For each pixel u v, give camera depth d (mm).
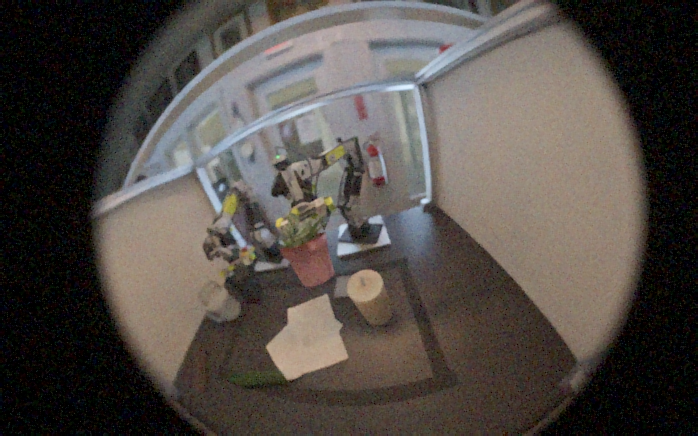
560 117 98
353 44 862
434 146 571
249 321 334
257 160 1262
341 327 313
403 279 409
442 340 232
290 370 206
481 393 107
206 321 308
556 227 155
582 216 100
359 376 200
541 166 169
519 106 167
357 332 296
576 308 88
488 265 351
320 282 254
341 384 186
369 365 220
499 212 318
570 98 67
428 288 360
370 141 1224
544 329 138
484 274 333
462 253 425
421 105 485
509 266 297
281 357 239
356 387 179
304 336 295
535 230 208
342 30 772
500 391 93
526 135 180
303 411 127
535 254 210
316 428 97
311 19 103
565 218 134
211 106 876
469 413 84
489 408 76
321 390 173
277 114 442
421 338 250
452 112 380
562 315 115
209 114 948
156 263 204
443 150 518
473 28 127
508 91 173
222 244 382
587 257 87
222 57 97
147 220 197
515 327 182
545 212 179
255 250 686
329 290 428
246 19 461
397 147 1488
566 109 82
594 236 77
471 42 161
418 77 414
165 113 98
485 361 157
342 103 1126
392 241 571
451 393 130
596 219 74
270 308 383
